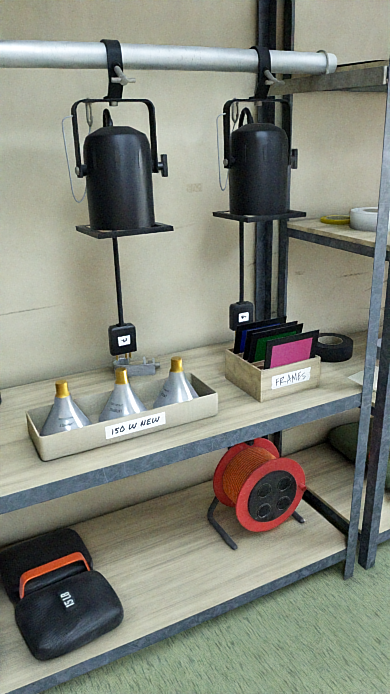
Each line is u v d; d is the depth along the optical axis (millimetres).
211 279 1706
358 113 1765
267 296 1790
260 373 1356
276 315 1865
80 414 1220
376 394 1500
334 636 1461
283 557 1577
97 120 1405
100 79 1377
